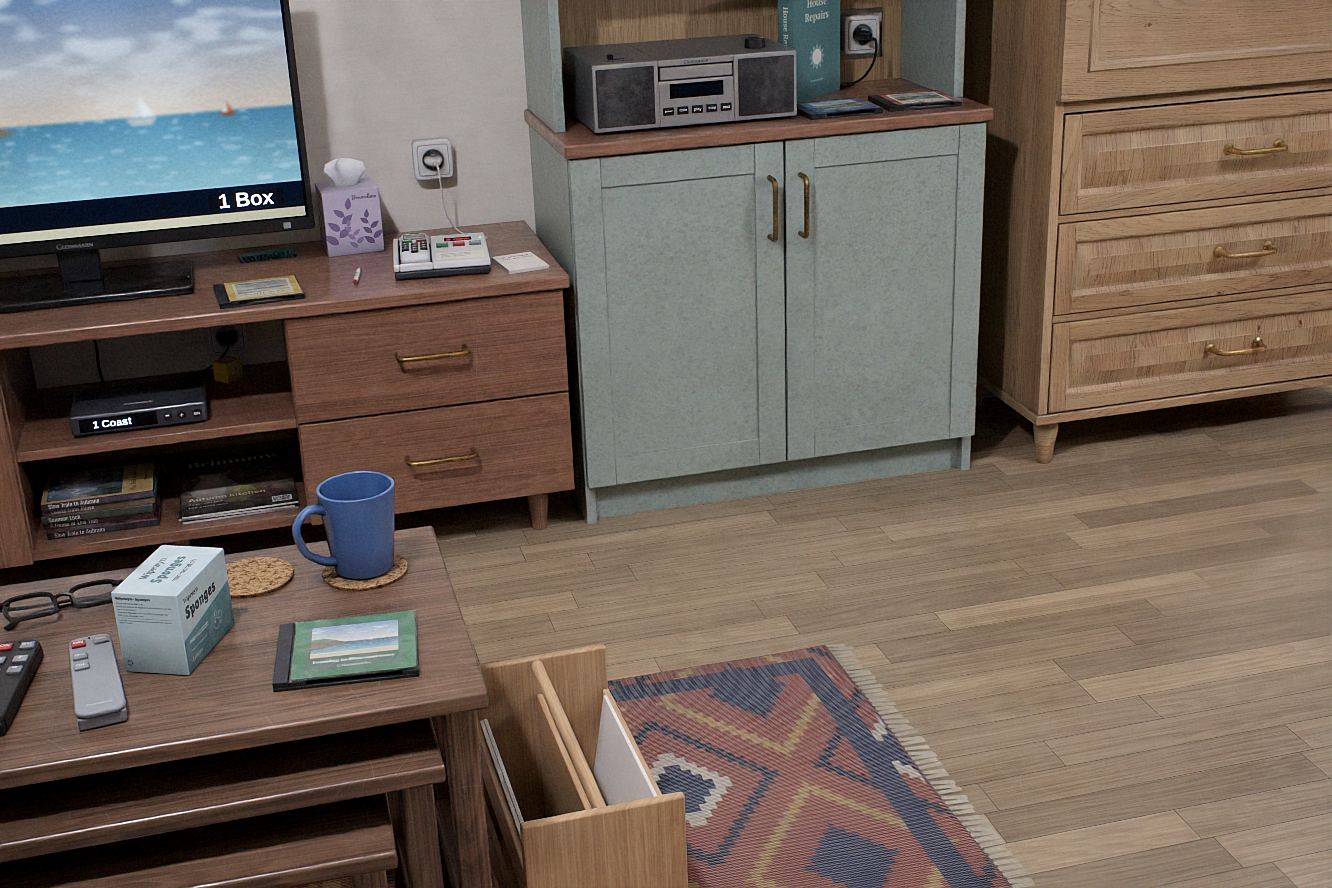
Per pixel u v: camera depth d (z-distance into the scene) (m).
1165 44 3.021
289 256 3.067
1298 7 3.065
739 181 2.958
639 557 3.000
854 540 3.033
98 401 2.882
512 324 2.897
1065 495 3.187
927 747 2.374
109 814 1.515
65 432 2.863
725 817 2.225
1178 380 3.315
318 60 3.071
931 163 3.044
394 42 3.096
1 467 2.752
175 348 3.194
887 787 2.276
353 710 1.557
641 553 3.015
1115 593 2.800
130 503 2.897
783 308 3.066
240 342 3.183
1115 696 2.488
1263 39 3.070
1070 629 2.688
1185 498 3.154
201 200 2.877
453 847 1.942
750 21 3.237
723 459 3.146
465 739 1.606
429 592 1.782
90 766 1.500
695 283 3.007
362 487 1.836
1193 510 3.101
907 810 2.225
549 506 3.229
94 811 1.521
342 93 3.104
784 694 2.520
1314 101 3.167
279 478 3.062
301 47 3.055
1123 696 2.487
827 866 2.116
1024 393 3.307
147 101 2.796
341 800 1.555
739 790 2.284
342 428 2.883
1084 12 2.957
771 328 3.074
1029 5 3.074
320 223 3.106
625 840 1.752
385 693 1.584
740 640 2.694
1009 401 3.365
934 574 2.892
